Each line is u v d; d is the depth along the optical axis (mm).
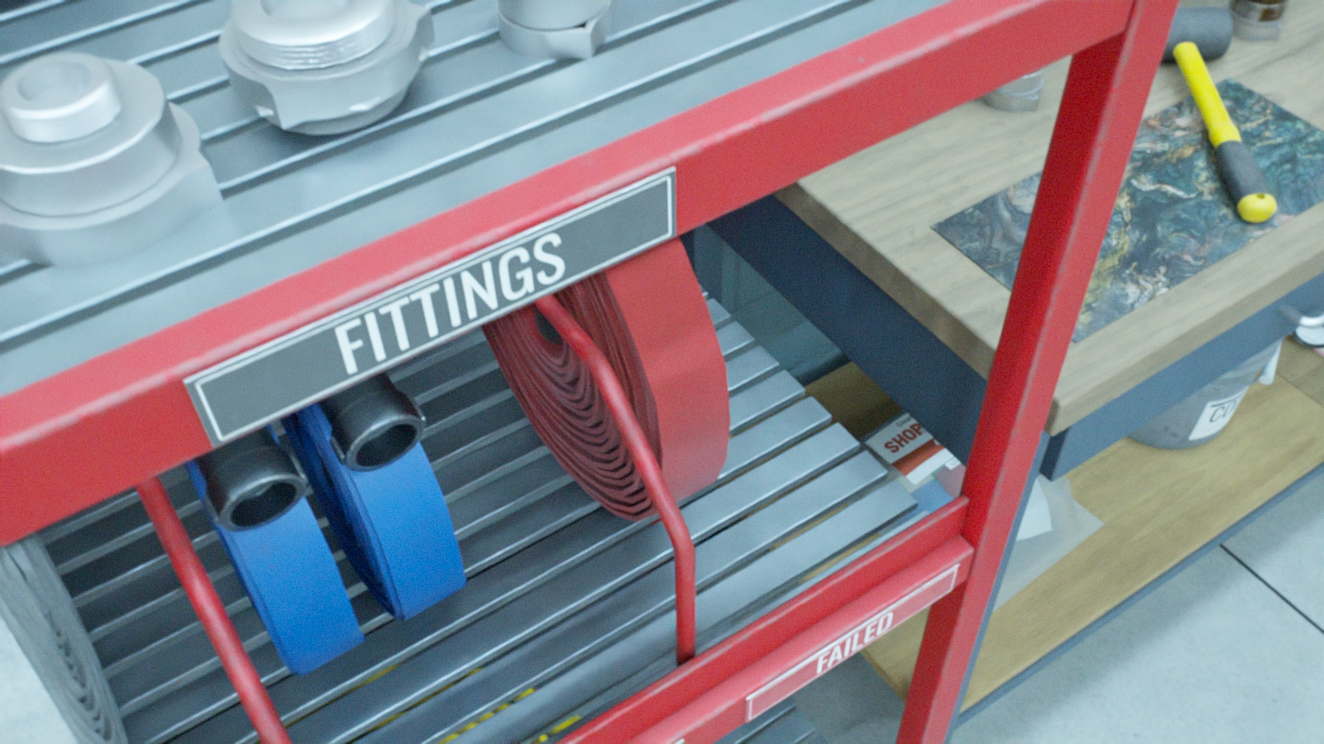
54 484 504
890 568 1109
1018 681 1695
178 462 534
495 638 1104
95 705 952
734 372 1312
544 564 1155
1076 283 909
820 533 1172
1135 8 734
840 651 1103
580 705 1059
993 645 1696
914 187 1261
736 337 1347
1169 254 1184
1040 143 1305
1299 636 1920
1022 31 686
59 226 551
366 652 1097
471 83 656
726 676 1052
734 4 702
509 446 1251
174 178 572
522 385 1217
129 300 560
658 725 1032
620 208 589
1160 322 1126
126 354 511
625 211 592
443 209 587
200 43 692
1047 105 1350
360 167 610
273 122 633
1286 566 2006
